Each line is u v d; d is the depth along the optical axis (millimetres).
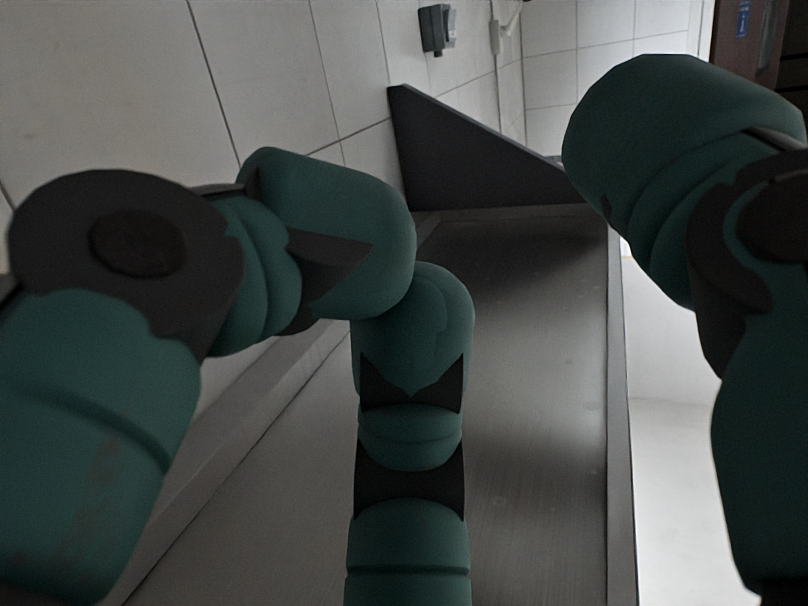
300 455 386
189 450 371
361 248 72
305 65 549
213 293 53
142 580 309
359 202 74
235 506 351
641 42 1769
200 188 63
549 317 509
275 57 500
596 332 470
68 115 309
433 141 763
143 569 309
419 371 93
